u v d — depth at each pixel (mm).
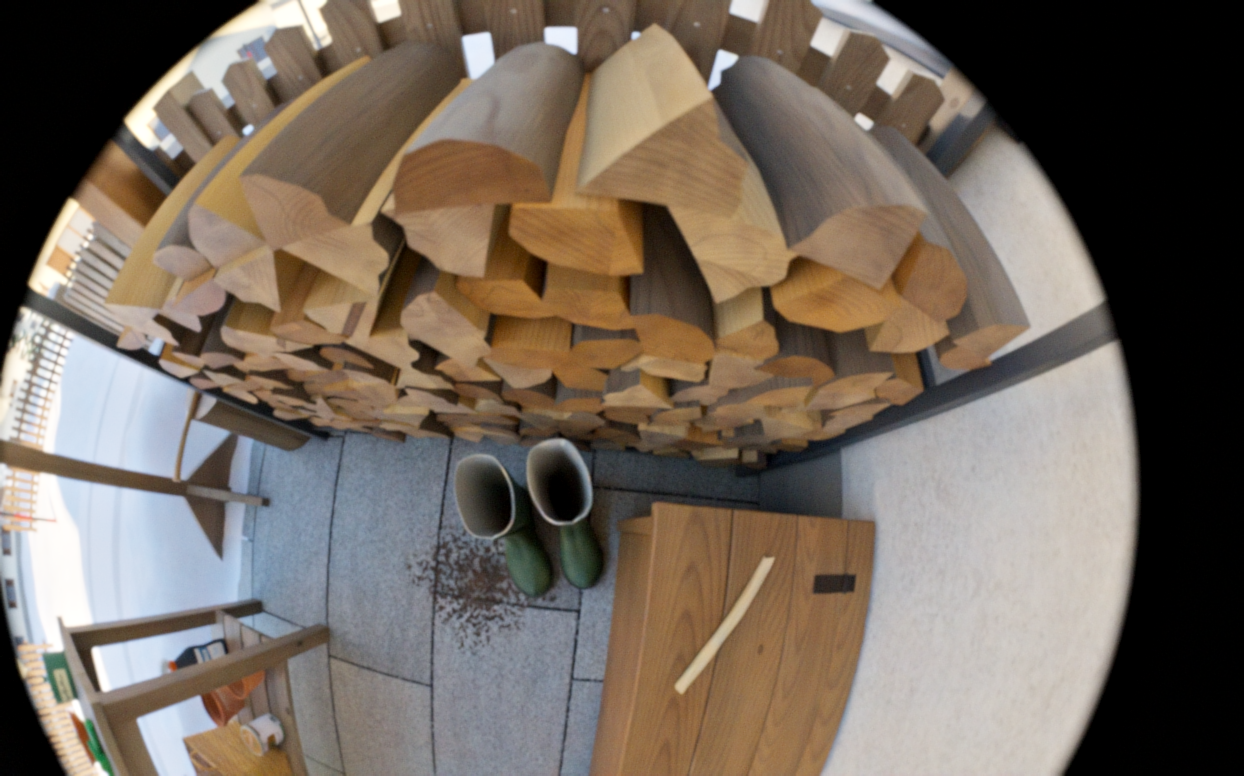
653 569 414
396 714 805
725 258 190
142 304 137
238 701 563
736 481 877
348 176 137
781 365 296
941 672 223
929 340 176
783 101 108
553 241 186
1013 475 157
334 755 777
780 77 103
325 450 899
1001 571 165
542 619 840
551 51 141
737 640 401
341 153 120
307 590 849
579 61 167
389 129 143
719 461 712
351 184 145
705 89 75
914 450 349
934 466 306
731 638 402
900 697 283
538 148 127
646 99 110
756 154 155
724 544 417
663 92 99
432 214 169
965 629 205
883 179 78
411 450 895
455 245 200
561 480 843
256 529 872
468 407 565
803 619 402
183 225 109
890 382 262
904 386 257
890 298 150
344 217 151
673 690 395
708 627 404
